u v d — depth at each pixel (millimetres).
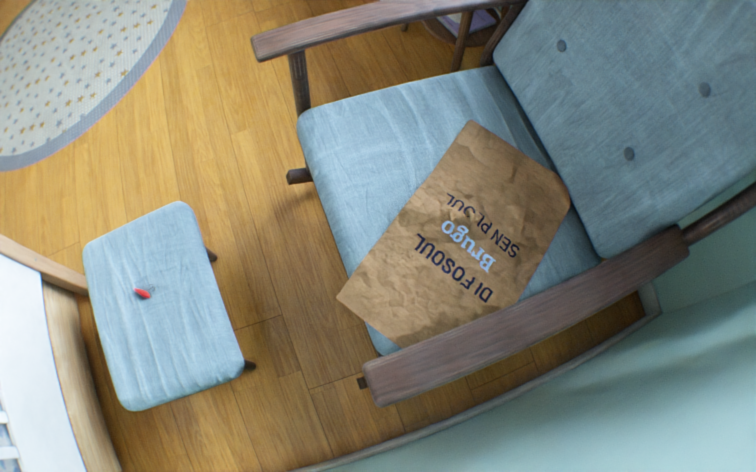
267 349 1140
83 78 1430
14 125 1386
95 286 855
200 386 812
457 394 1099
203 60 1423
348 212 773
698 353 523
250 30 1458
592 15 579
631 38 527
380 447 1000
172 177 1289
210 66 1413
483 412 1009
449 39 1170
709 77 419
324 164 801
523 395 1002
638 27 506
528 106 787
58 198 1281
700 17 393
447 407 1089
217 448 1059
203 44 1447
